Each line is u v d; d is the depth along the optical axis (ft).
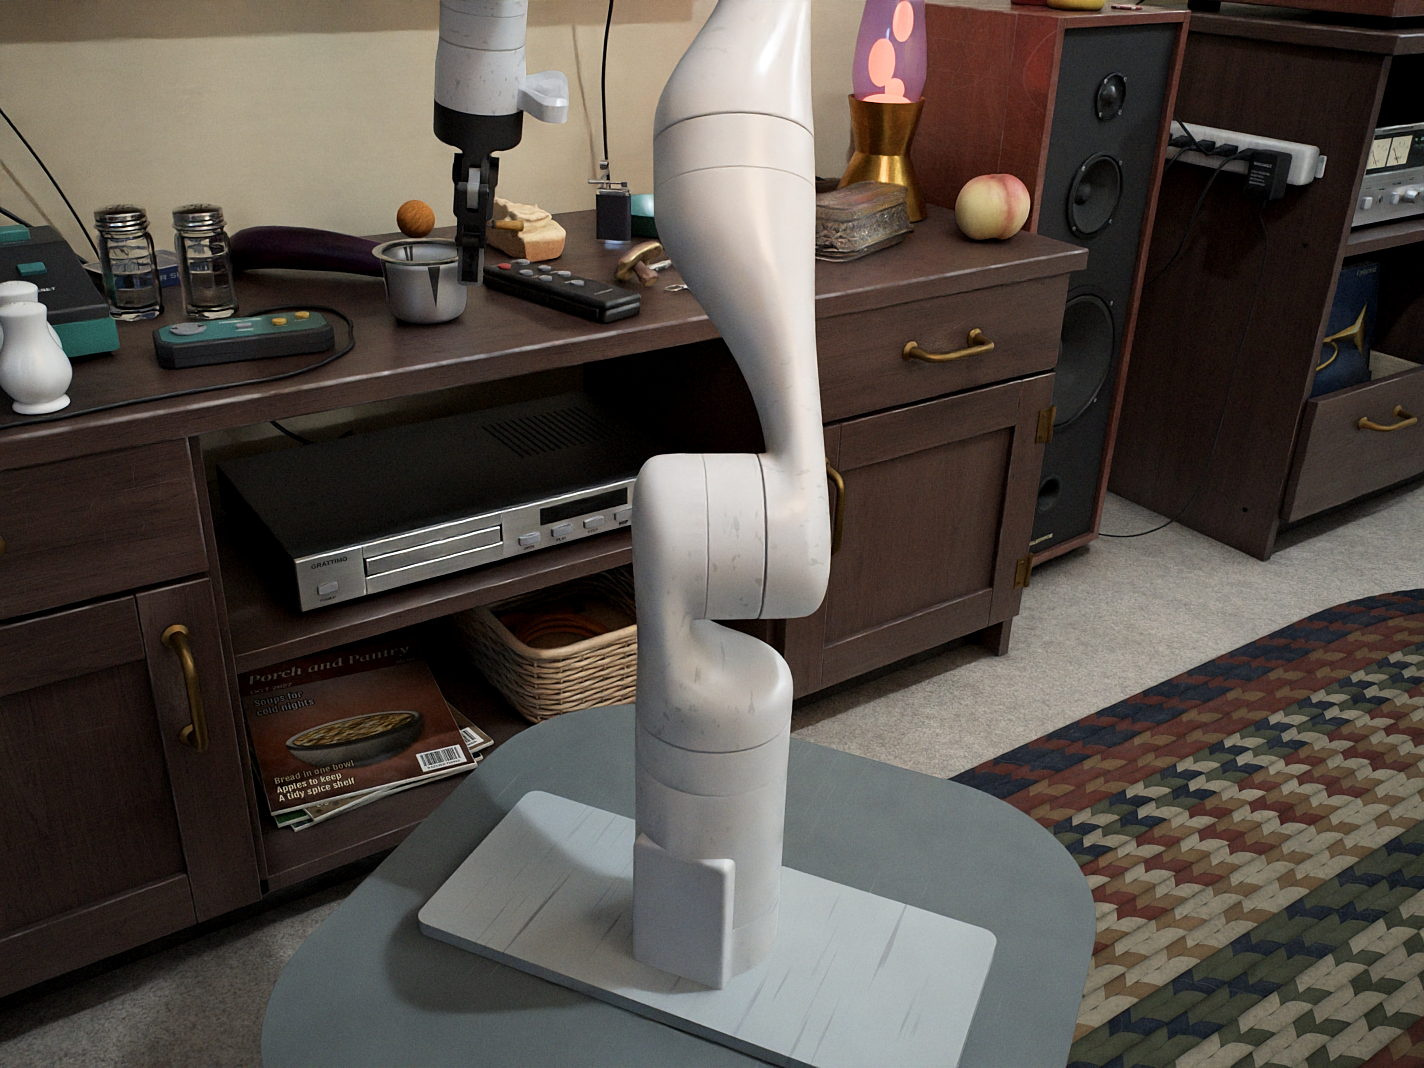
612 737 3.400
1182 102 6.384
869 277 4.439
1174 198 6.544
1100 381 6.086
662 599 2.215
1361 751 5.107
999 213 4.820
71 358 3.477
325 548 3.810
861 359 4.448
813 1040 2.478
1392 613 6.112
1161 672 5.619
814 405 2.275
